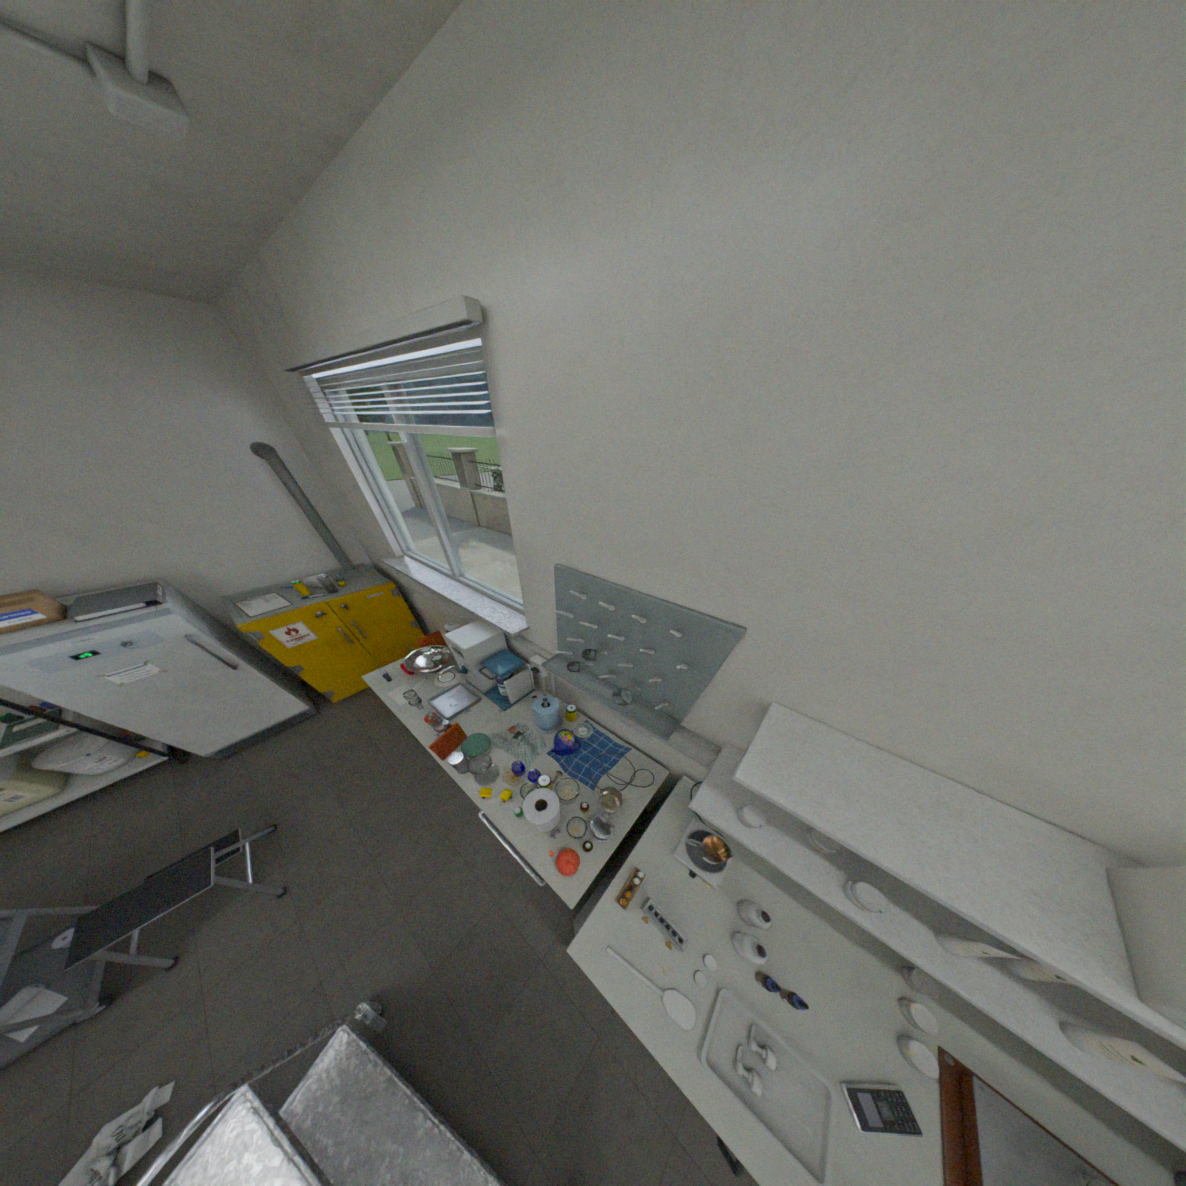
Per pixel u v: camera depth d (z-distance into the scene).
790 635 0.623
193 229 0.880
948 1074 0.705
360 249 0.727
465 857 1.651
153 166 0.662
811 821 0.522
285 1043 1.147
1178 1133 0.436
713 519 0.581
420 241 0.620
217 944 1.359
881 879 0.678
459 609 1.752
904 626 0.491
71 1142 0.983
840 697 0.635
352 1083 0.975
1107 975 0.378
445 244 0.591
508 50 0.391
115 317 1.321
